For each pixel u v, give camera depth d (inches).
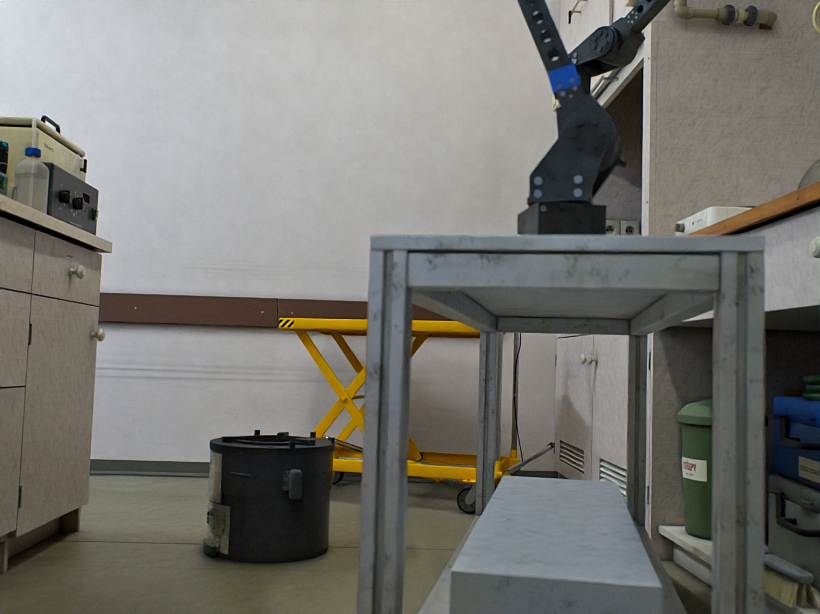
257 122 136.07
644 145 89.58
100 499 109.05
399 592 33.29
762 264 30.80
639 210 134.49
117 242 133.86
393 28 138.04
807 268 54.86
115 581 70.35
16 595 65.50
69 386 83.47
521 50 138.65
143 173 134.77
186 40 136.51
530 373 135.10
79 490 87.25
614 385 99.40
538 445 134.37
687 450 80.04
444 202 136.42
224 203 134.97
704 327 86.06
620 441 96.14
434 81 137.71
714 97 88.49
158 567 75.37
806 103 88.85
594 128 38.92
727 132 88.29
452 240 32.98
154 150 135.09
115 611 62.22
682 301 41.75
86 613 61.54
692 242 31.31
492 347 77.12
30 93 134.91
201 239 134.43
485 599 37.99
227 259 134.38
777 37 89.21
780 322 73.63
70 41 135.74
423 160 136.75
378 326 33.28
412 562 80.17
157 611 62.53
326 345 134.09
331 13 137.79
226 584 70.47
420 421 133.87
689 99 88.37
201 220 134.64
